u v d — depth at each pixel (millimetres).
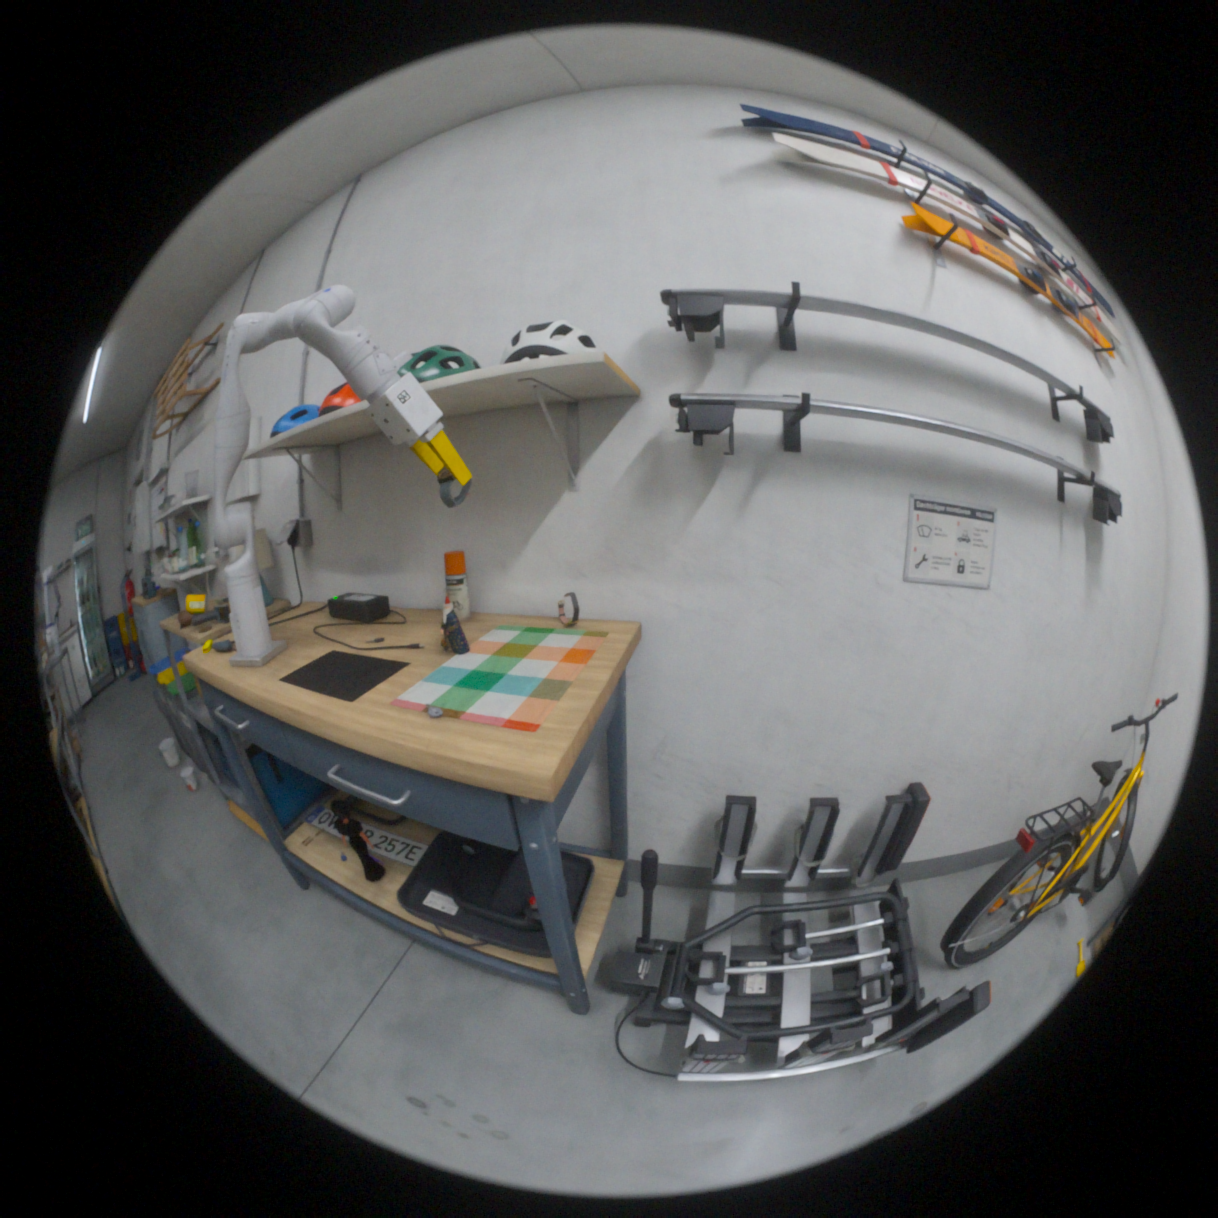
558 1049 620
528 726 548
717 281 717
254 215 457
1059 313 392
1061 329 422
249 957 534
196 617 898
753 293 612
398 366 543
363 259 829
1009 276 445
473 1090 419
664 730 1039
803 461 798
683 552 908
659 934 1022
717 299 628
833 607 867
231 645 751
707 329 716
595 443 881
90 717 985
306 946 733
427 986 757
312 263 852
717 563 899
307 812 1247
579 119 564
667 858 1170
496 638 865
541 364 580
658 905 1134
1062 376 499
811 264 651
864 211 546
